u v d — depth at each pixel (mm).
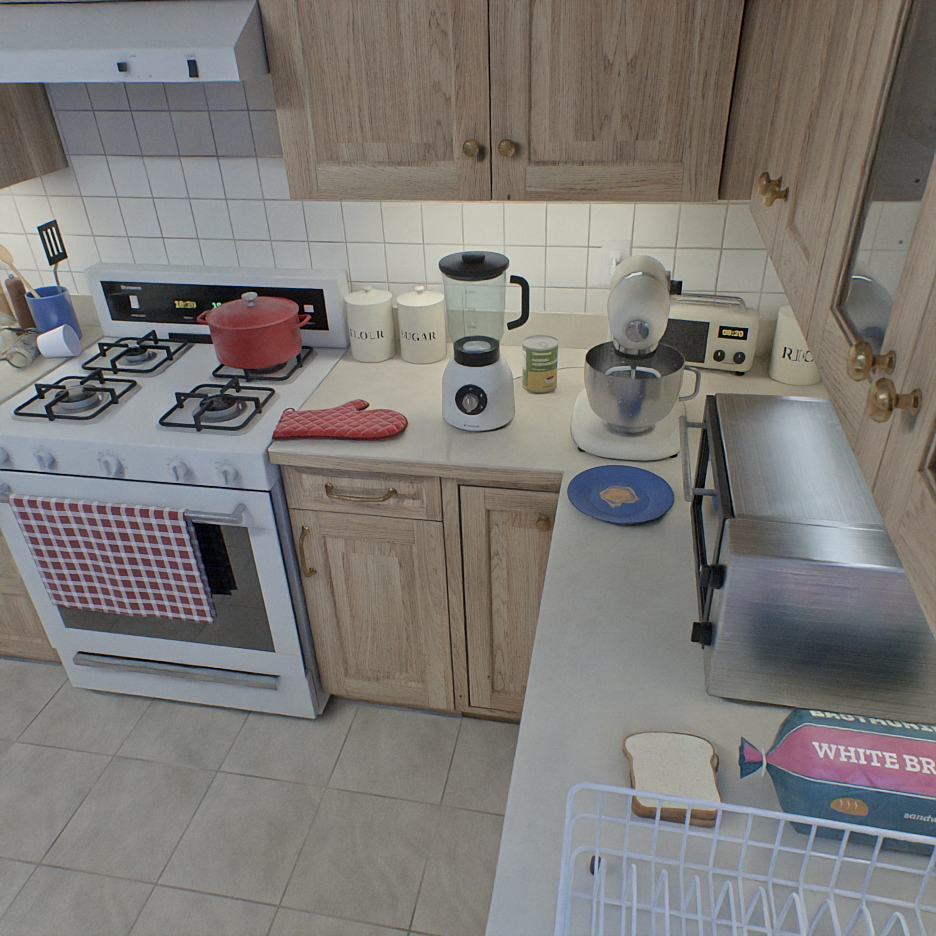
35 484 1880
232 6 1543
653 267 1597
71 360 2183
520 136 1573
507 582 1825
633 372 1600
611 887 860
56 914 1787
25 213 2247
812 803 859
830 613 947
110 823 1972
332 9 1524
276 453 1714
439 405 1859
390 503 1768
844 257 833
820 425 1184
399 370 2038
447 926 1723
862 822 857
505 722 2182
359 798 1998
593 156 1573
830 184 903
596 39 1462
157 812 1991
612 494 1497
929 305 583
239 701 2182
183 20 1539
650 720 1047
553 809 941
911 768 841
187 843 1916
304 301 2126
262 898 1793
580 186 1600
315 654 2111
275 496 1809
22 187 2206
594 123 1535
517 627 1893
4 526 1979
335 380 2001
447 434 1736
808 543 942
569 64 1491
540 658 1150
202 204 2124
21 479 1880
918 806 834
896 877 861
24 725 2249
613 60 1474
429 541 1803
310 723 2207
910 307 621
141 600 1930
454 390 1698
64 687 2364
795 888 853
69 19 1591
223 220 2136
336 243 2105
